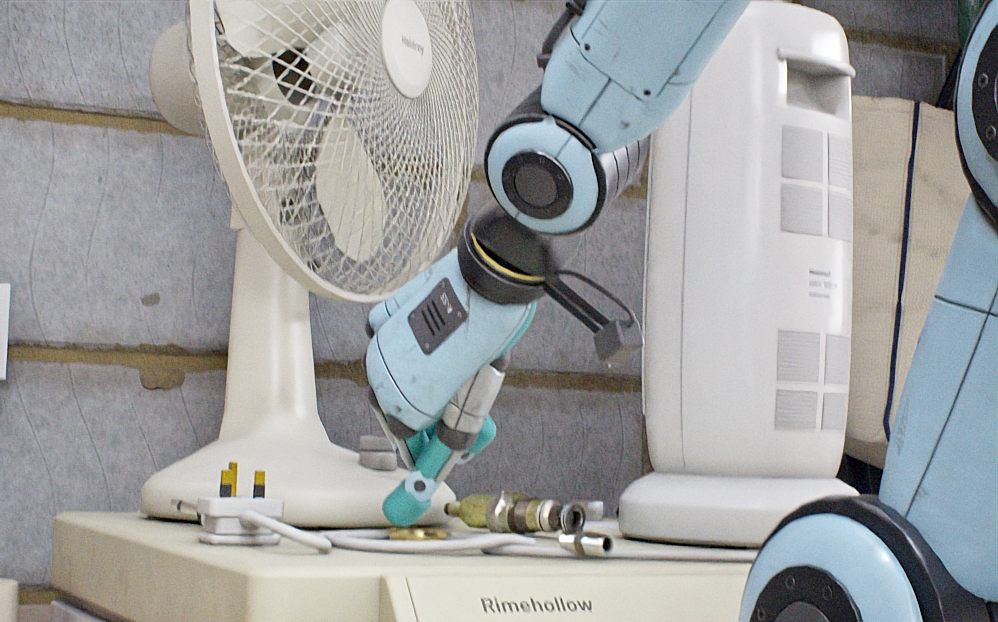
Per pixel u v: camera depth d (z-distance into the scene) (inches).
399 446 44.24
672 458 50.22
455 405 42.94
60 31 65.71
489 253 41.15
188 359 67.39
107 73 66.40
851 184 51.71
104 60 66.38
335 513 49.78
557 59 37.69
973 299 26.64
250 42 51.02
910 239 72.87
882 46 87.52
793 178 49.65
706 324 49.43
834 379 50.50
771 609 28.65
